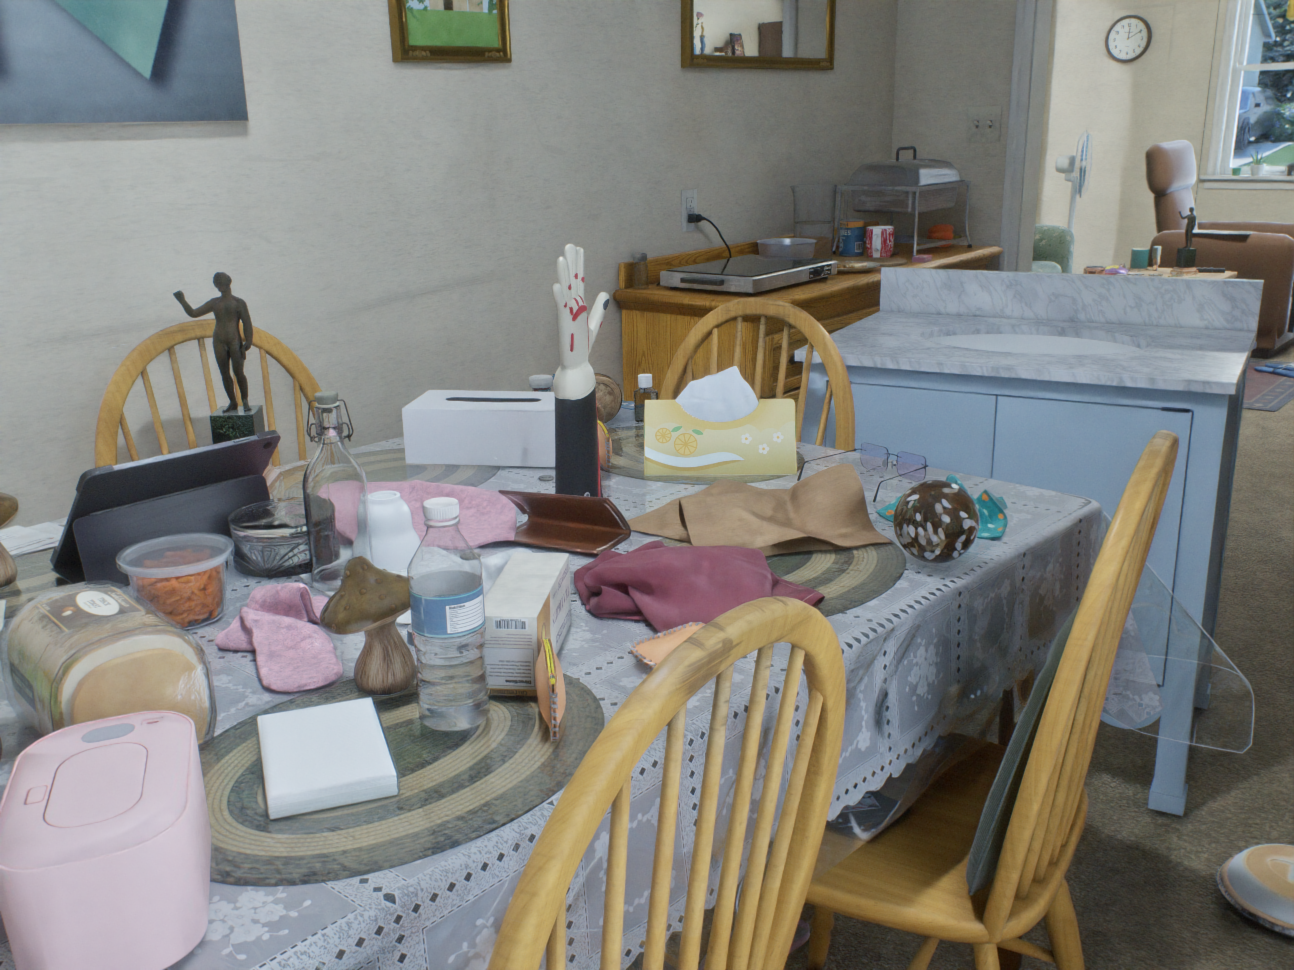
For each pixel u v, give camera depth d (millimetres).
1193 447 2174
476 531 1649
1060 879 1431
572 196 3150
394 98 2668
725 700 891
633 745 793
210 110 2305
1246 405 5446
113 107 2164
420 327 2828
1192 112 8086
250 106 2405
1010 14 4034
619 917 863
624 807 823
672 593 1354
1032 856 1354
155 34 2202
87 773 880
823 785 1110
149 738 923
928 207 3884
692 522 1572
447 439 1959
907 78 4298
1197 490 2189
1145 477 1240
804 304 3239
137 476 1458
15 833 813
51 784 870
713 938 1016
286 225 2510
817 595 1366
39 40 2053
